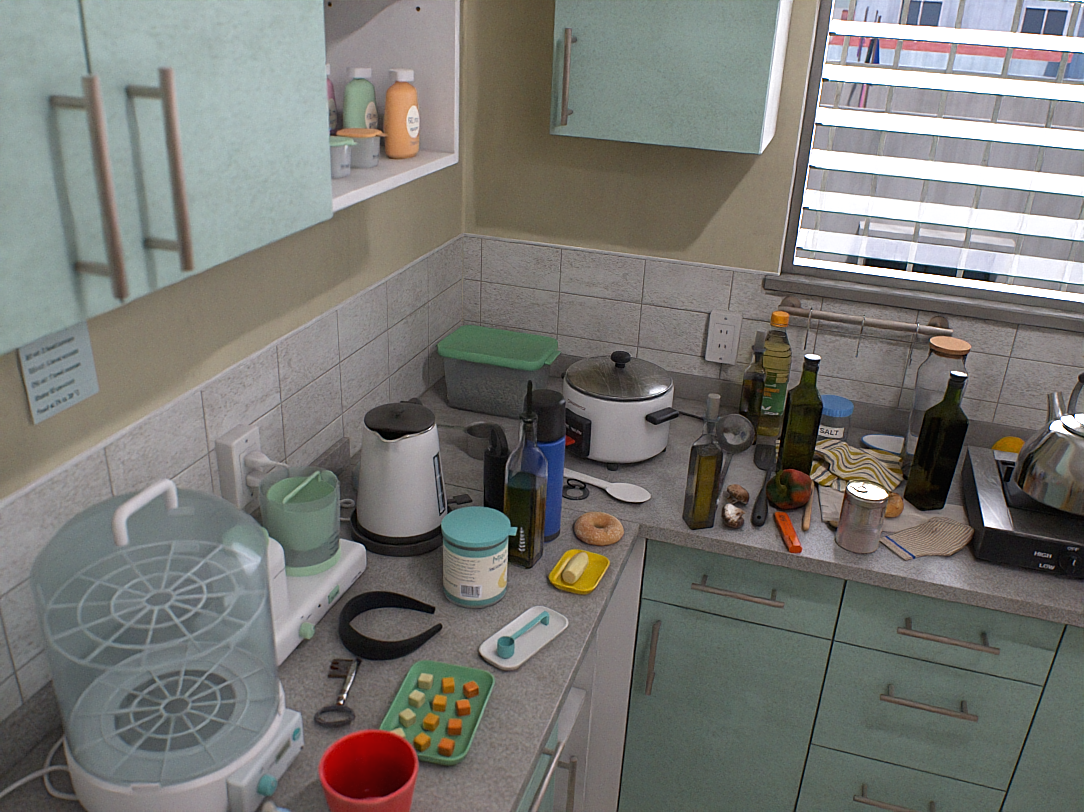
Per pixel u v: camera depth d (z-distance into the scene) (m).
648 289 2.144
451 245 2.180
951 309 1.933
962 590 1.546
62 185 0.708
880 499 1.584
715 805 1.948
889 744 1.755
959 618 1.611
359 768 1.076
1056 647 1.575
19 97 0.657
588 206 2.114
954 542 1.639
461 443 1.947
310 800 1.090
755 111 1.641
